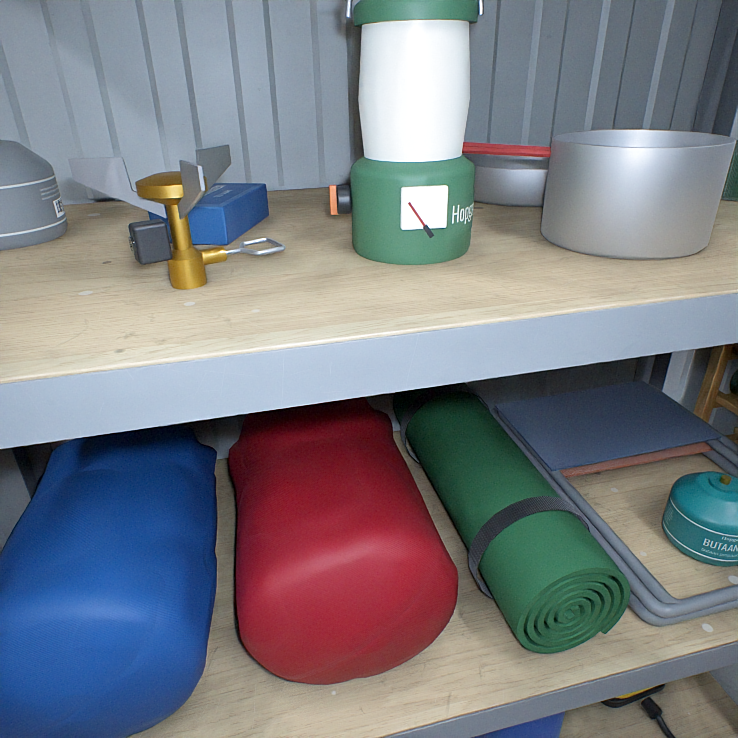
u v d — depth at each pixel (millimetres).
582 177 448
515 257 466
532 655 607
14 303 398
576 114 817
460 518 679
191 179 350
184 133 703
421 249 447
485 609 660
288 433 675
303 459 633
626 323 377
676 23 785
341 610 508
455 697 569
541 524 594
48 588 470
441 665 599
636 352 391
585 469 853
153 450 659
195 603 541
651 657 602
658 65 809
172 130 698
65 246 529
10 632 452
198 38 666
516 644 619
